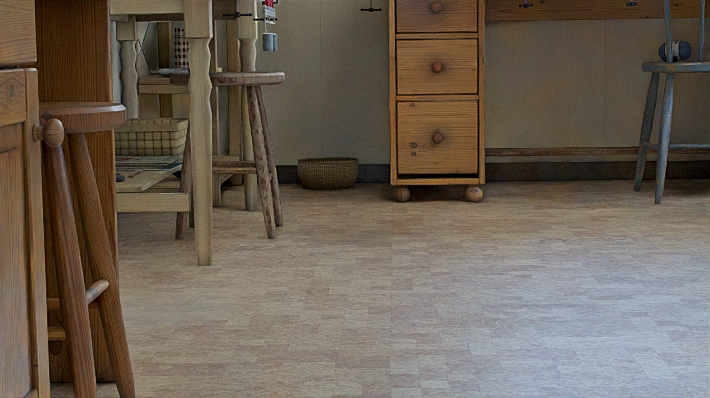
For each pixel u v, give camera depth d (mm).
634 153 5047
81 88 2159
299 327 2617
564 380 2182
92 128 1843
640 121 5233
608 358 2328
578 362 2302
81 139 1988
